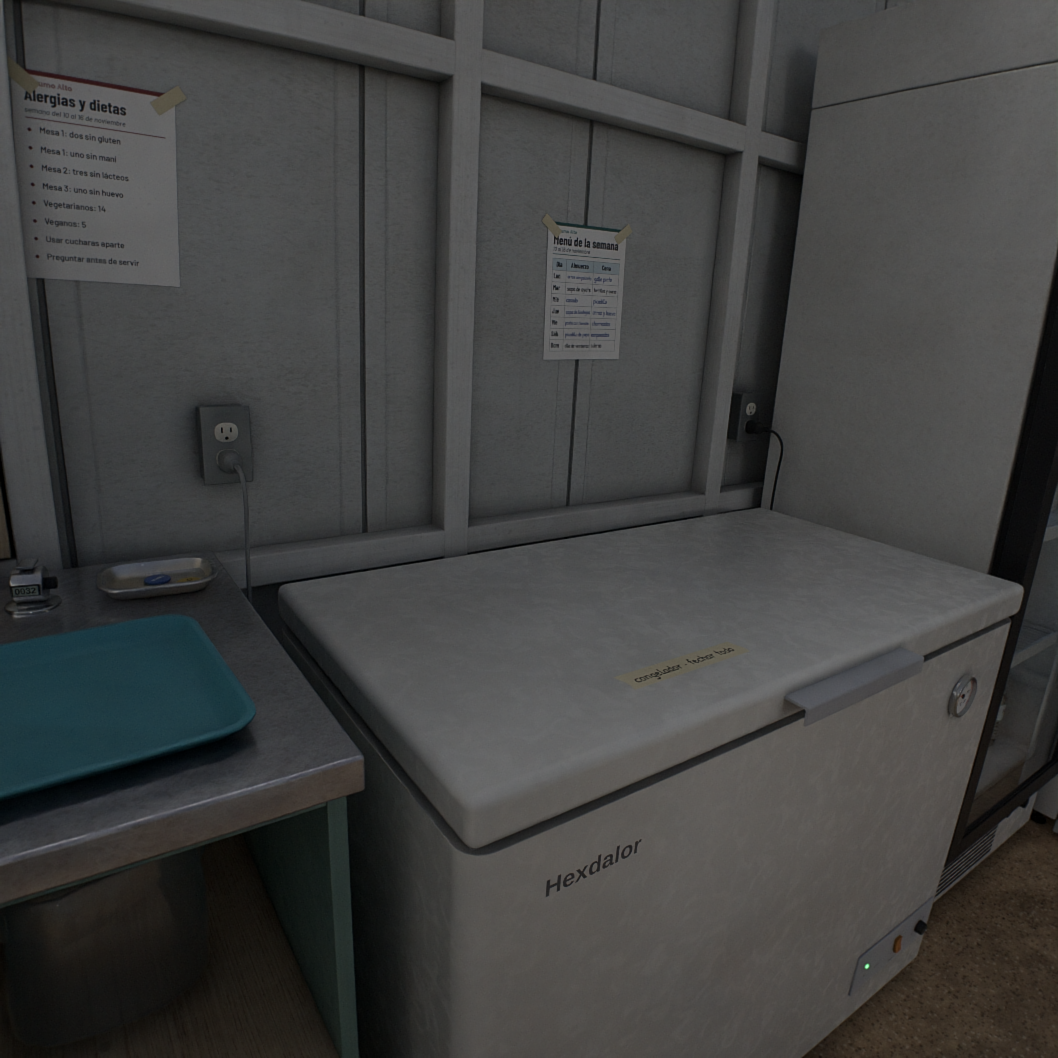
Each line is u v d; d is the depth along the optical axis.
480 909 0.642
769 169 1.581
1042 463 1.218
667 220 1.455
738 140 1.442
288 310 1.086
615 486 1.563
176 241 0.975
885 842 1.140
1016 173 1.191
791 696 0.827
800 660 0.881
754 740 0.824
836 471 1.557
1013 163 1.192
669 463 1.639
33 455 0.903
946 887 1.593
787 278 1.707
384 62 1.035
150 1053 0.696
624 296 1.443
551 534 1.431
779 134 1.571
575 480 1.494
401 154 1.120
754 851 0.895
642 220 1.419
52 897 0.878
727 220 1.515
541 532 1.415
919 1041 1.277
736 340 1.588
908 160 1.340
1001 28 1.173
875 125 1.383
